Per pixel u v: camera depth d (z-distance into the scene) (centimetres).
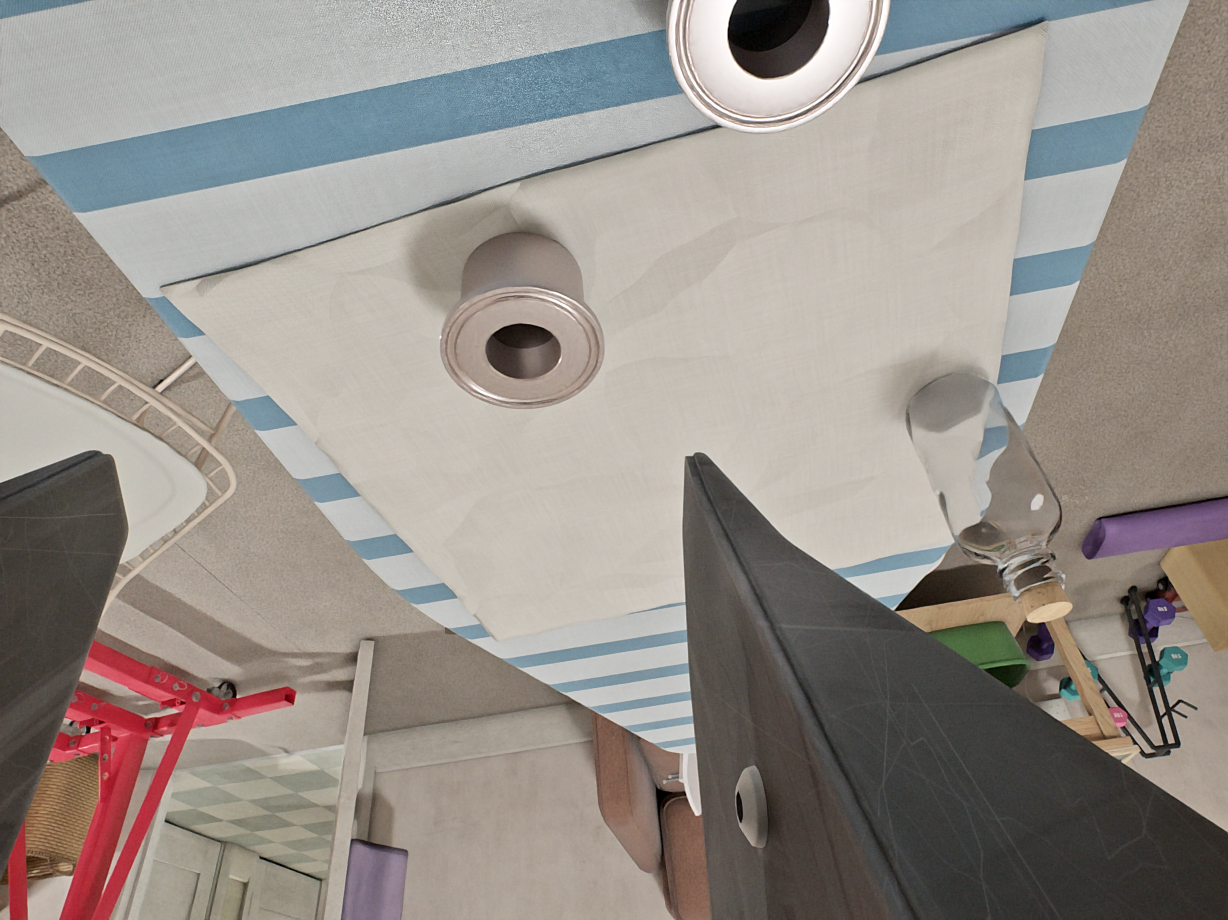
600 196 23.3
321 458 31.6
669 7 16.5
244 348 26.5
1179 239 138.3
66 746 234.2
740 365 29.7
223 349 26.4
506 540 37.4
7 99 19.7
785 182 23.6
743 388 30.7
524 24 19.5
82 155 21.0
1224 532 214.6
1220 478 203.9
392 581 39.5
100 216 22.4
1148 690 237.3
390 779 271.3
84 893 201.6
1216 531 213.7
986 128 22.9
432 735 277.3
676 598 43.7
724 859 7.3
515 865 247.8
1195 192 130.7
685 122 22.0
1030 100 22.2
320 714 262.7
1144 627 241.7
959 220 25.4
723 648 7.3
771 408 31.9
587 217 23.9
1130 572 242.3
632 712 57.2
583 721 272.3
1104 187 25.2
